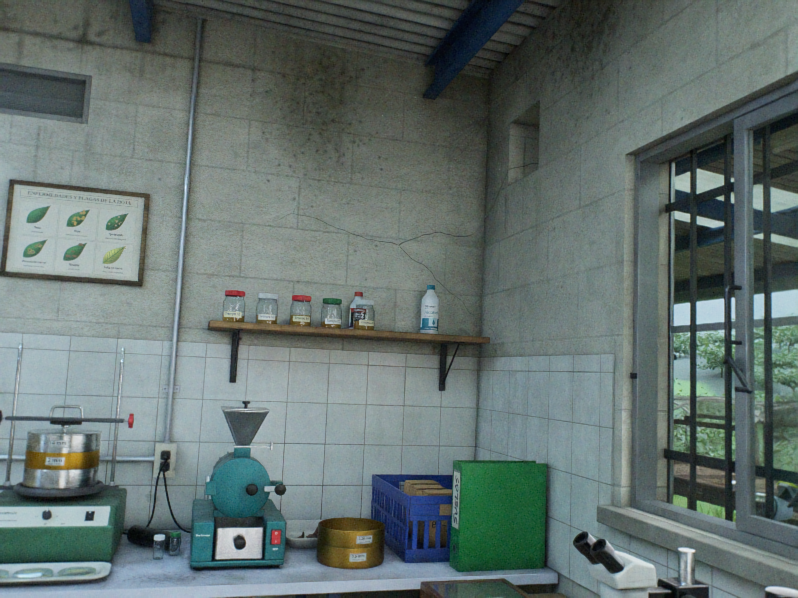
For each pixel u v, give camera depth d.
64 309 2.462
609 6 2.110
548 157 2.420
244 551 2.024
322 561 2.117
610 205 2.029
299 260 2.704
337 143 2.787
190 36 2.665
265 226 2.680
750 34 1.544
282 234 2.695
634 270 1.946
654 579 1.335
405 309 2.804
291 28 2.761
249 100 2.705
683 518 1.685
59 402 2.426
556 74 2.407
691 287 1.847
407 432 2.756
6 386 2.386
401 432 2.750
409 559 2.184
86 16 2.568
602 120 2.103
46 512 1.977
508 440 2.548
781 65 1.454
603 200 2.066
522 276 2.548
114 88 2.573
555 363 2.258
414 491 2.477
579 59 2.262
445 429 2.800
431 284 2.844
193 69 2.636
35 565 1.907
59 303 2.459
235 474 2.111
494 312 2.765
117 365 2.488
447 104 2.932
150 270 2.552
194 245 2.602
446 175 2.903
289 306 2.679
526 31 2.623
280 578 1.961
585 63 2.223
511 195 2.690
